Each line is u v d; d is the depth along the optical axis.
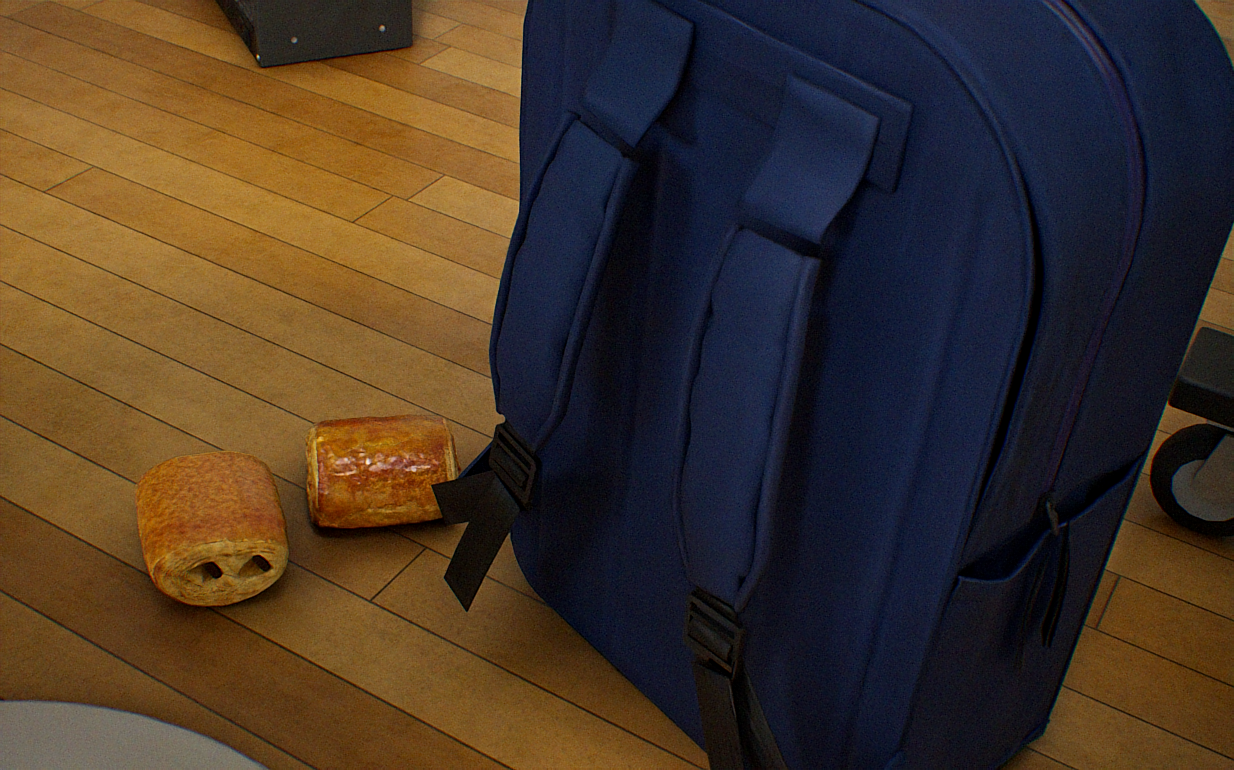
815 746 0.710
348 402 1.027
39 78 1.400
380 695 0.817
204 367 1.049
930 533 0.594
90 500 0.930
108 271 1.141
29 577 0.872
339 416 1.014
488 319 1.121
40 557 0.886
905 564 0.611
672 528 0.740
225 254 1.171
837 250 0.578
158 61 1.446
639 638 0.804
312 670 0.828
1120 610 0.909
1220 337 0.930
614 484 0.767
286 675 0.824
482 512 0.773
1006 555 0.634
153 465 0.961
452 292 1.148
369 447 0.909
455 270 1.174
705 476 0.600
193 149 1.307
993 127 0.500
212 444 0.981
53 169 1.263
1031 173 0.502
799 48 0.554
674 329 0.678
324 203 1.245
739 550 0.601
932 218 0.533
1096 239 0.530
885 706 0.657
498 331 0.698
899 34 0.517
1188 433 0.943
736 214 0.616
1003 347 0.531
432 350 1.084
